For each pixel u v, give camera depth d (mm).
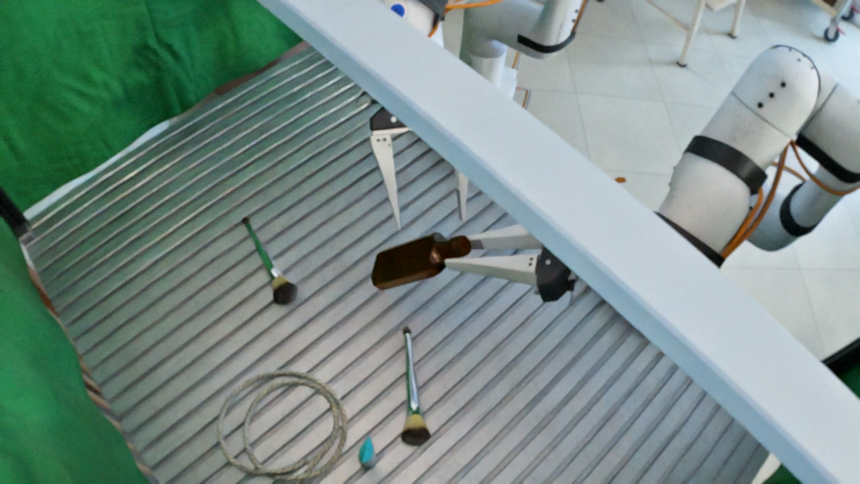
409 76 239
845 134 523
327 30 251
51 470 428
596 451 827
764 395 178
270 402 830
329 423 818
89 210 964
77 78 856
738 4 2522
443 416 839
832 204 591
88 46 836
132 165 1023
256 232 986
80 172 991
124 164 1024
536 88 2309
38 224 940
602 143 2185
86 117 921
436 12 613
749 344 188
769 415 174
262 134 1086
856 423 174
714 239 527
